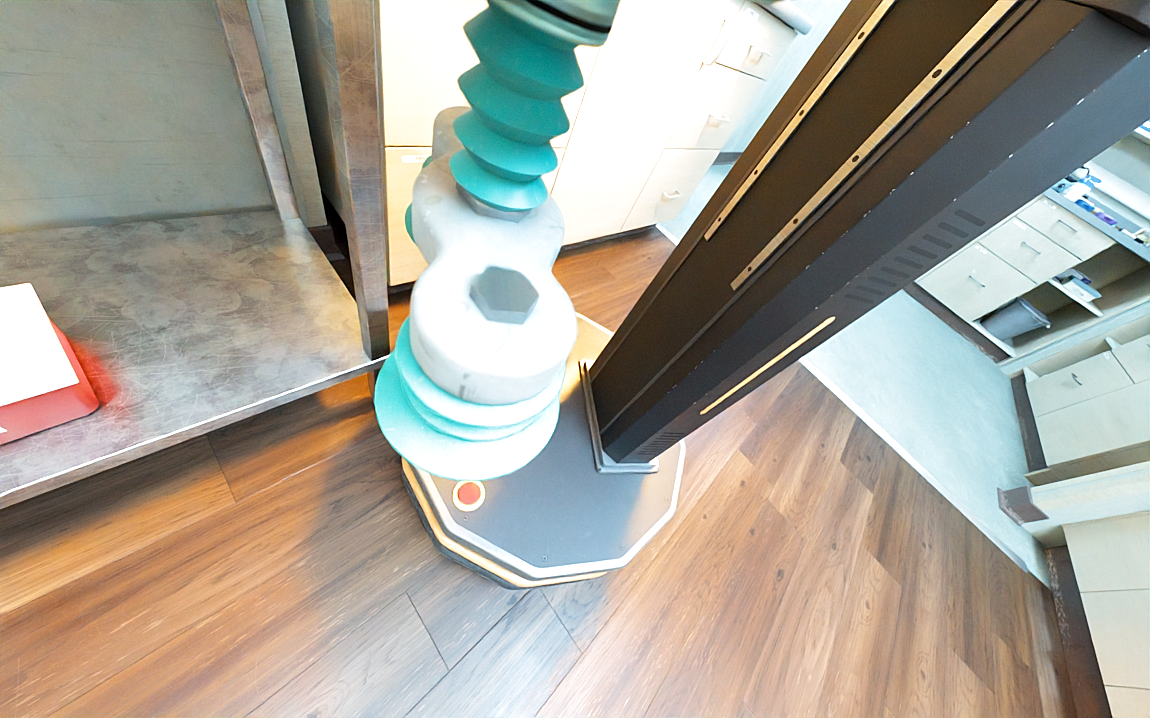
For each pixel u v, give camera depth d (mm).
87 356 510
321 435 739
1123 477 1303
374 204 435
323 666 555
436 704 576
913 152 255
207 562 574
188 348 563
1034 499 1474
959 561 1242
